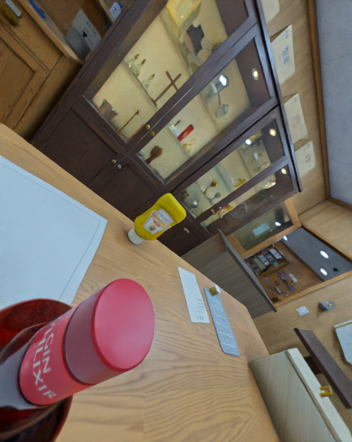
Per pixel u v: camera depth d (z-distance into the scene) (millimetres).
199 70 1027
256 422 315
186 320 327
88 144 1195
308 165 1658
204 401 240
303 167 1664
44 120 1158
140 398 172
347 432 403
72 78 1037
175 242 1984
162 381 204
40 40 809
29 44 811
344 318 1594
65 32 1113
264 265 7192
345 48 1204
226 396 288
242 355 447
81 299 183
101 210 315
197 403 228
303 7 1210
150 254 367
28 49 820
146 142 1238
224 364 345
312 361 1351
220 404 264
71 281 185
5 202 178
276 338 1825
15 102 940
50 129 1098
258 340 661
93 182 1366
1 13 743
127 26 872
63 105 1032
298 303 1897
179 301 349
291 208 2265
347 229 2051
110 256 260
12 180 200
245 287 1306
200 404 231
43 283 162
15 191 195
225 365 346
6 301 133
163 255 418
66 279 182
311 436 324
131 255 307
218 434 225
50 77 893
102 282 219
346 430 408
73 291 180
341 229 2094
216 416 242
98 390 147
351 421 1239
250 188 1647
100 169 1318
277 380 396
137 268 299
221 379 306
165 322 273
